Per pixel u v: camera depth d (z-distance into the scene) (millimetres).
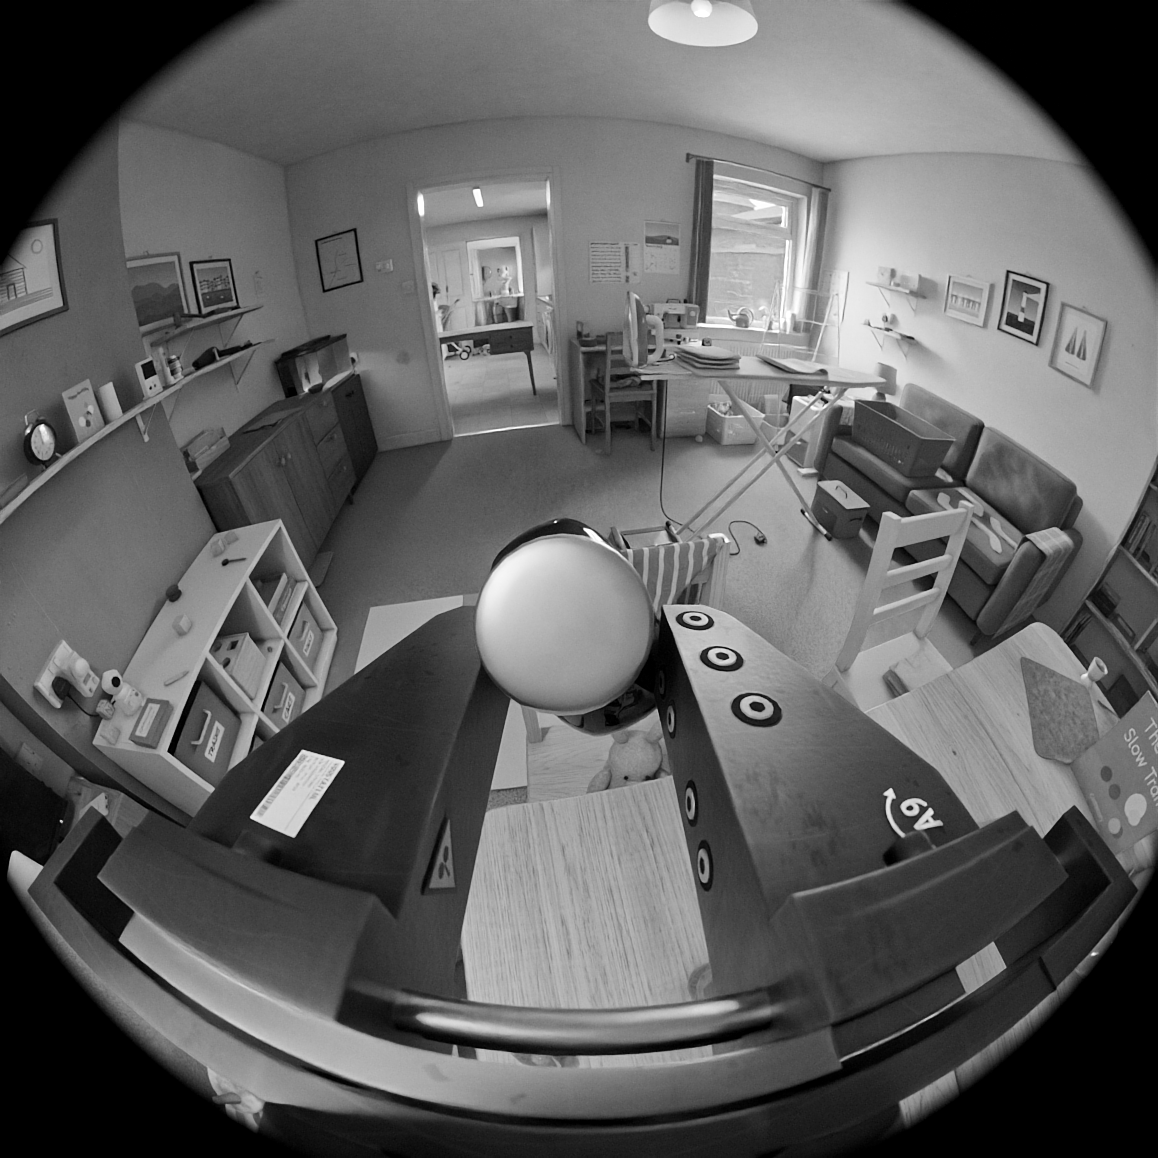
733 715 59
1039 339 1080
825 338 2927
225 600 905
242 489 1256
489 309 10350
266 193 1472
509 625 69
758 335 3082
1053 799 293
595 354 2996
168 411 1139
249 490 1305
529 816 432
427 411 3084
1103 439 858
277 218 1691
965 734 432
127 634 721
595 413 3162
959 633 1454
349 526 2312
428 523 2284
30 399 333
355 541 2182
